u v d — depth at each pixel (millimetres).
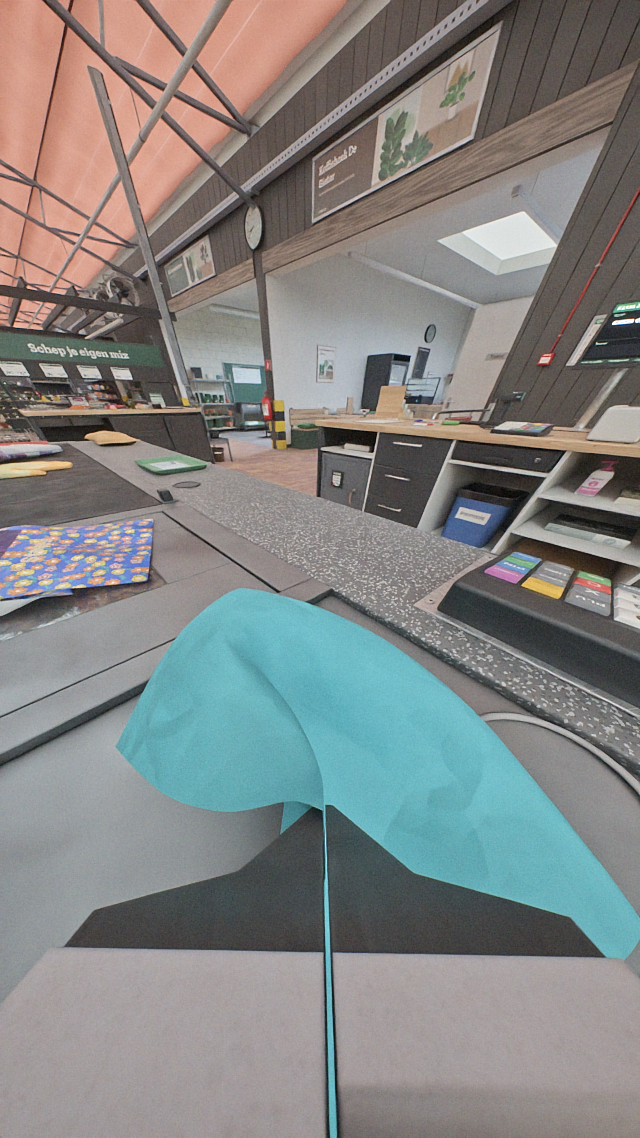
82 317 8285
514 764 133
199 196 3572
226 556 342
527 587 214
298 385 4805
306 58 2237
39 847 126
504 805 122
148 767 105
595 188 1695
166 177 3580
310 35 2129
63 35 2465
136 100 2822
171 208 4025
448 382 7246
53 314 5618
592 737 161
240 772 88
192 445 3698
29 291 4123
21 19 2389
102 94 2211
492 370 3011
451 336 6350
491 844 115
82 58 2583
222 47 2320
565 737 169
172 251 4332
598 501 1097
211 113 2584
